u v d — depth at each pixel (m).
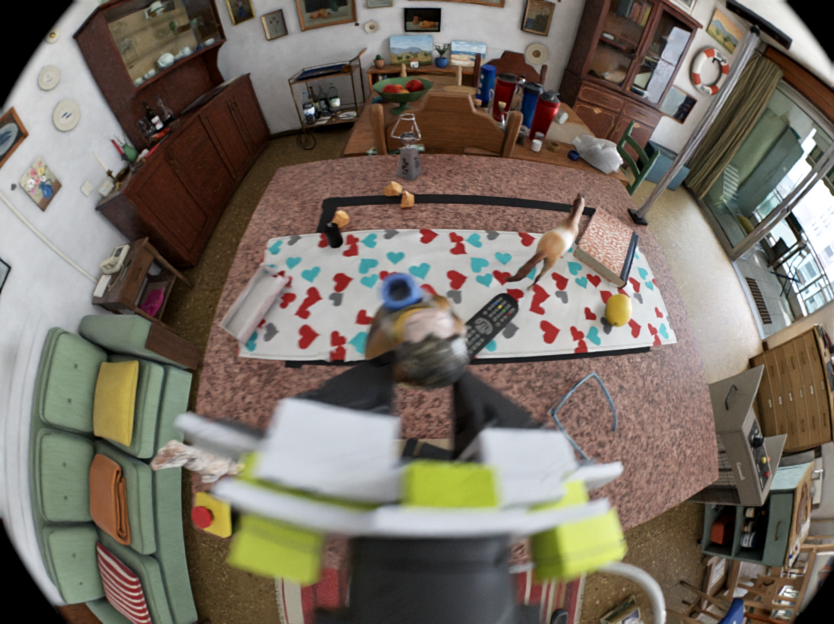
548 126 0.830
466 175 0.678
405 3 1.165
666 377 0.446
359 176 0.669
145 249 0.967
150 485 0.631
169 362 0.931
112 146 0.692
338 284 0.518
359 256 0.548
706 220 2.040
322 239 0.568
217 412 0.397
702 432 0.385
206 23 0.772
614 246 0.548
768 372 1.029
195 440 0.073
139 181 0.819
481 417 0.107
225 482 0.054
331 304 0.499
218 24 0.861
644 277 0.557
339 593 0.775
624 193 0.709
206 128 1.244
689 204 2.122
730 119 1.178
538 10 1.117
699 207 2.141
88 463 0.465
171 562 0.531
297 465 0.066
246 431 0.082
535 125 0.846
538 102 0.757
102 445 0.586
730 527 0.644
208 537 0.804
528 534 0.074
